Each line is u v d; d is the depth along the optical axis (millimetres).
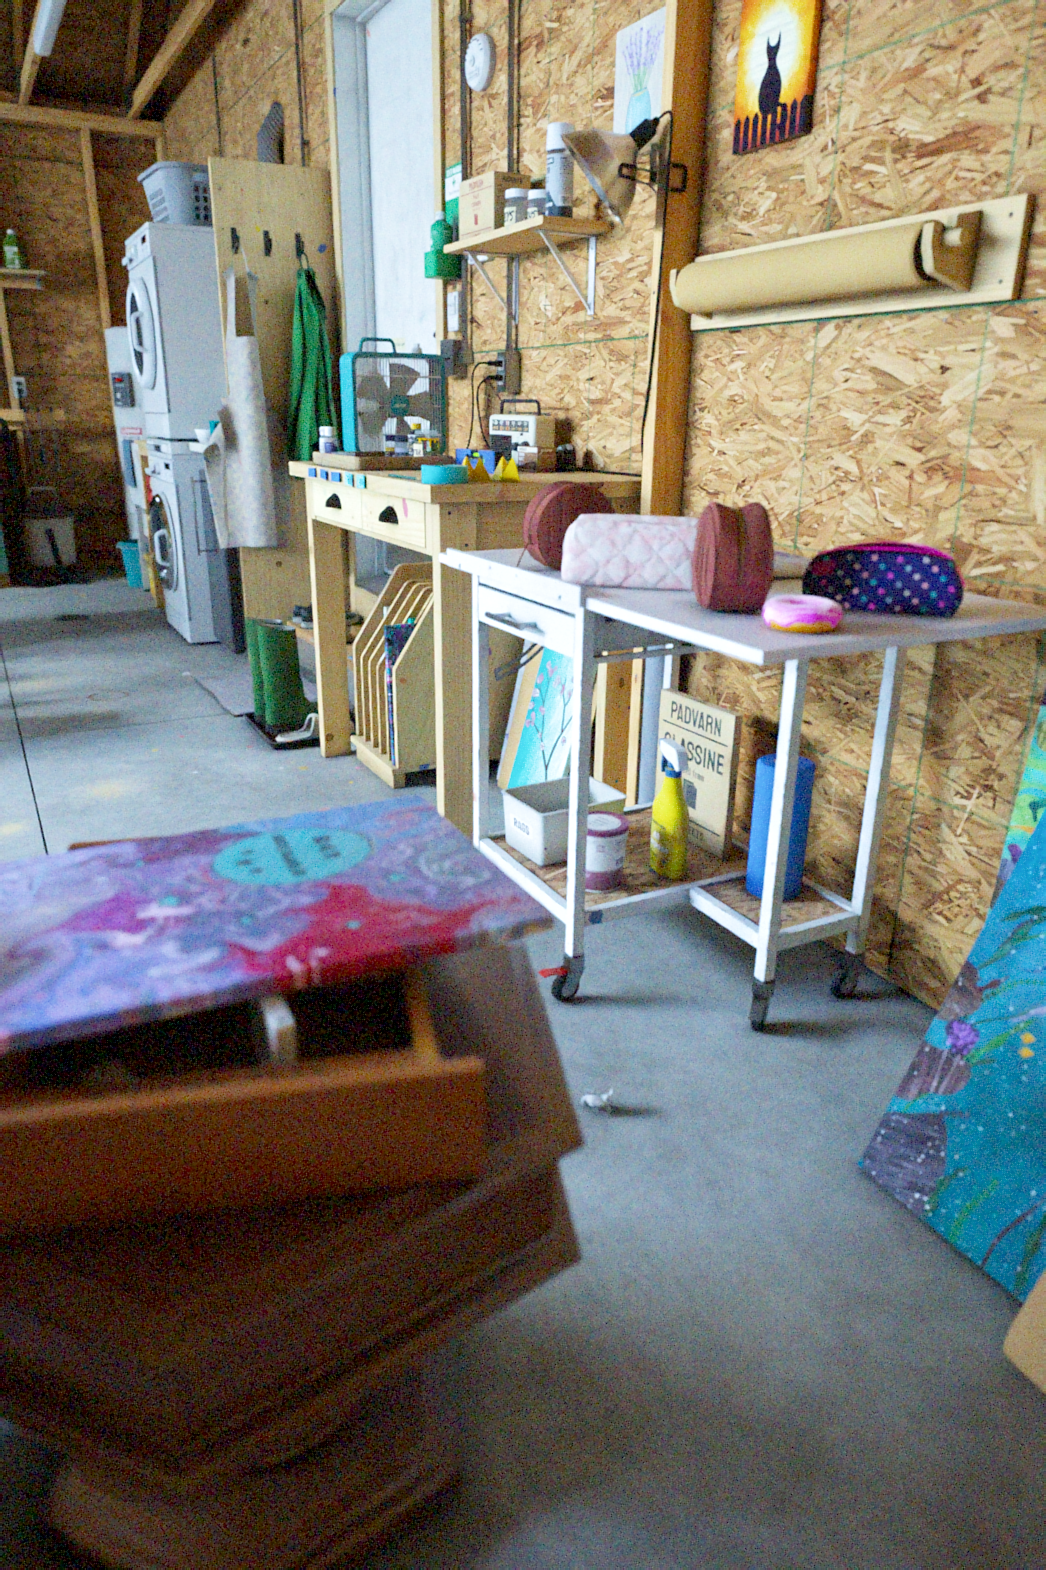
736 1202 1451
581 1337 1237
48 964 869
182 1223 736
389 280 3927
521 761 2879
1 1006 802
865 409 1849
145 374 4485
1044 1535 1024
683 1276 1326
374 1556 999
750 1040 1825
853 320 1842
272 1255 709
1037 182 1504
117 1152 712
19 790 2970
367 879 1019
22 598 5901
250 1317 675
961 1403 1159
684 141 2093
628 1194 1463
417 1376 1111
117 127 6264
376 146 3855
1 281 6218
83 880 1051
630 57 2254
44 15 4484
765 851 1930
